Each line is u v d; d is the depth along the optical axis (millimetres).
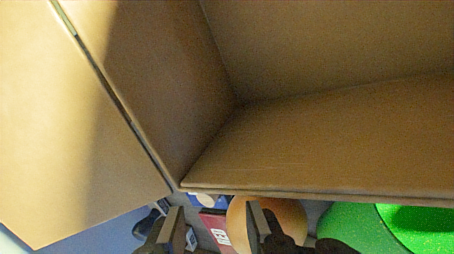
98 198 155
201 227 427
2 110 125
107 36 125
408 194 94
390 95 152
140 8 144
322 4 164
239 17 191
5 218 152
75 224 161
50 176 144
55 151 138
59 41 115
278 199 238
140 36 143
